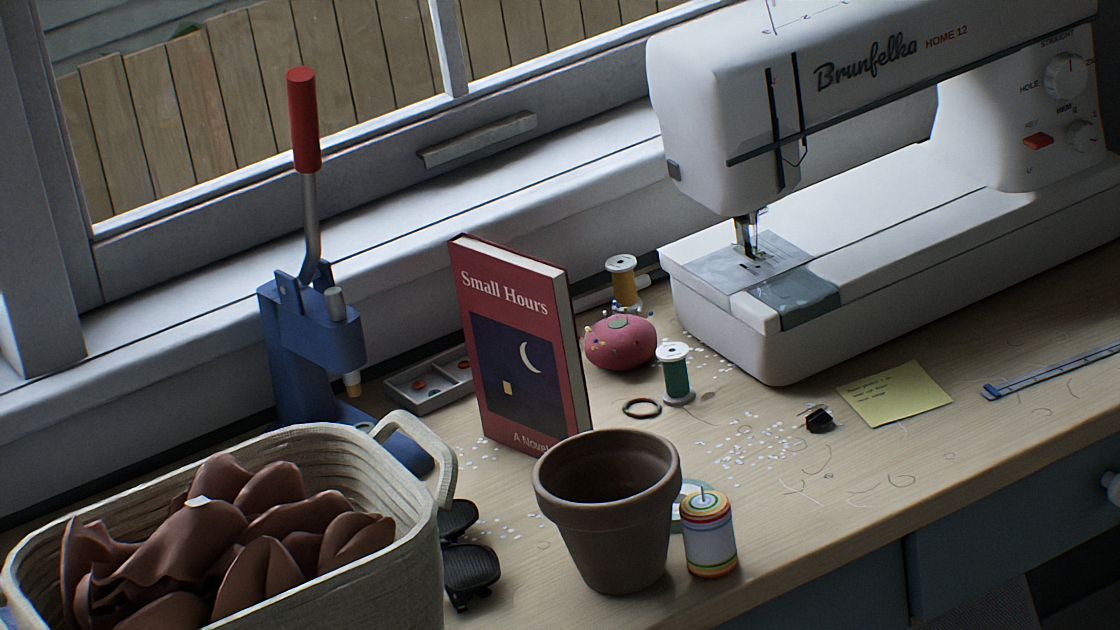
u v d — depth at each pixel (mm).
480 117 2534
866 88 2288
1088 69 2403
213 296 2394
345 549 1950
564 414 2233
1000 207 2389
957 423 2238
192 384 2369
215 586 1973
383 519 1962
